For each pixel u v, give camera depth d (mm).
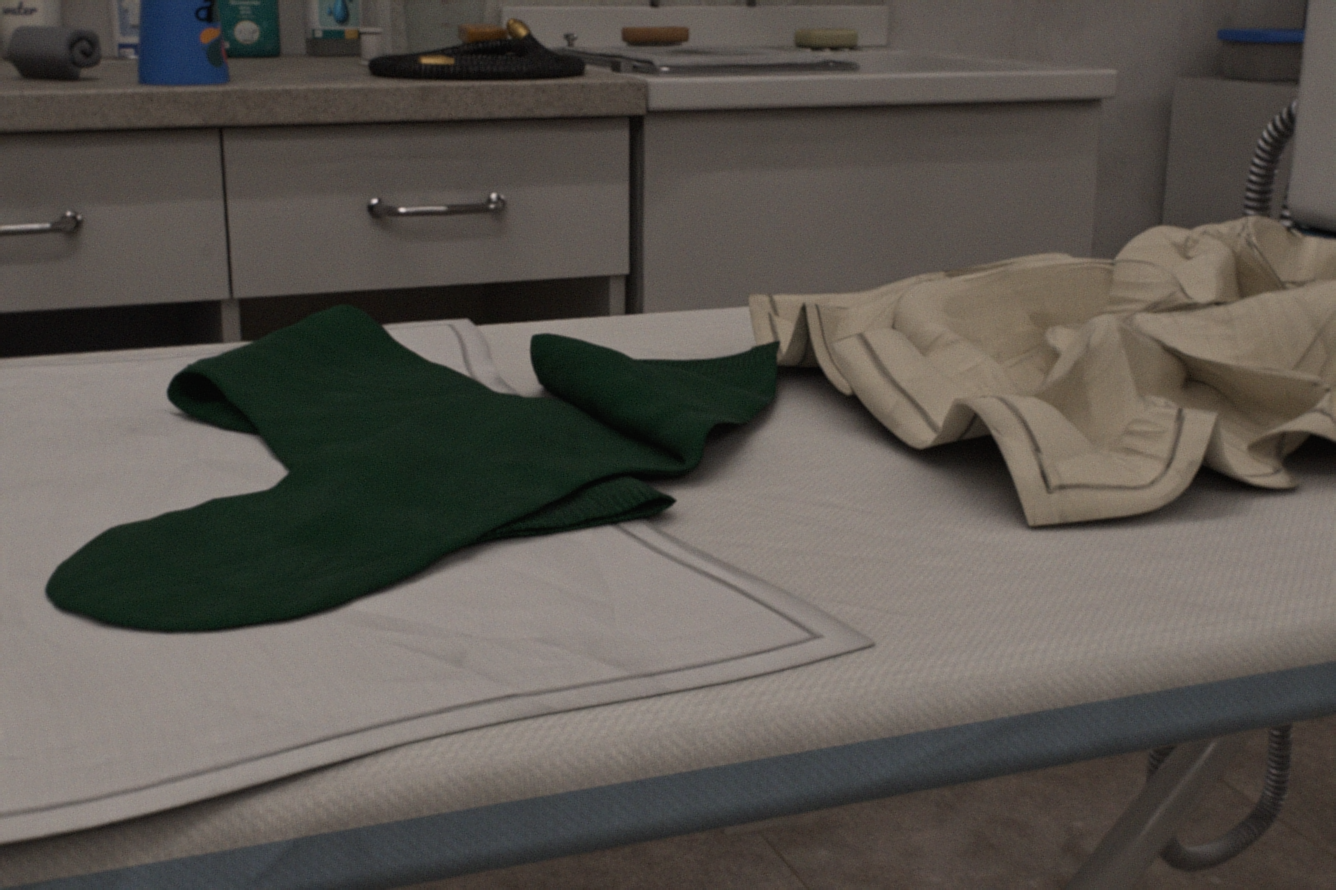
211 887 297
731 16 2441
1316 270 628
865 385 526
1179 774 692
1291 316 523
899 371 523
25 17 2024
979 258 2043
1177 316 540
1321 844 2041
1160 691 364
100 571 387
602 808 322
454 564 407
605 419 516
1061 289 573
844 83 1894
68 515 441
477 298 2414
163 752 309
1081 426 499
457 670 345
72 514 442
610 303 1899
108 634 363
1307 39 784
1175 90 2706
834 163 1942
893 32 2558
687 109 1838
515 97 1754
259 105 1665
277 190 1717
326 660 350
